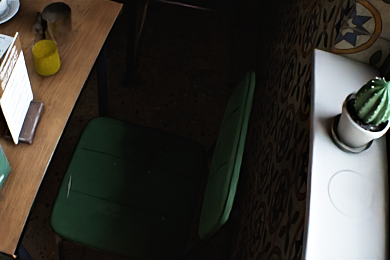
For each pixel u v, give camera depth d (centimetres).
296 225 84.8
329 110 80.2
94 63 100.4
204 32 215.3
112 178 117.1
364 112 68.4
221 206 79.2
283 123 120.0
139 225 111.1
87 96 184.5
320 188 70.8
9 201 79.0
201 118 187.2
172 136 128.2
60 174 163.3
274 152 123.1
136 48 203.1
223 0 163.8
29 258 94.6
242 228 144.2
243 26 222.1
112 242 108.2
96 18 108.2
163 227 112.0
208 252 156.0
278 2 179.8
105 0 112.2
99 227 109.4
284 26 152.6
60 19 95.3
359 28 82.1
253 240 121.9
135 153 122.2
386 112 66.1
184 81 196.6
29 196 80.4
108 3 111.8
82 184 114.8
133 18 158.3
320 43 98.0
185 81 196.7
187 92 193.6
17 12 105.8
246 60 209.3
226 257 155.9
